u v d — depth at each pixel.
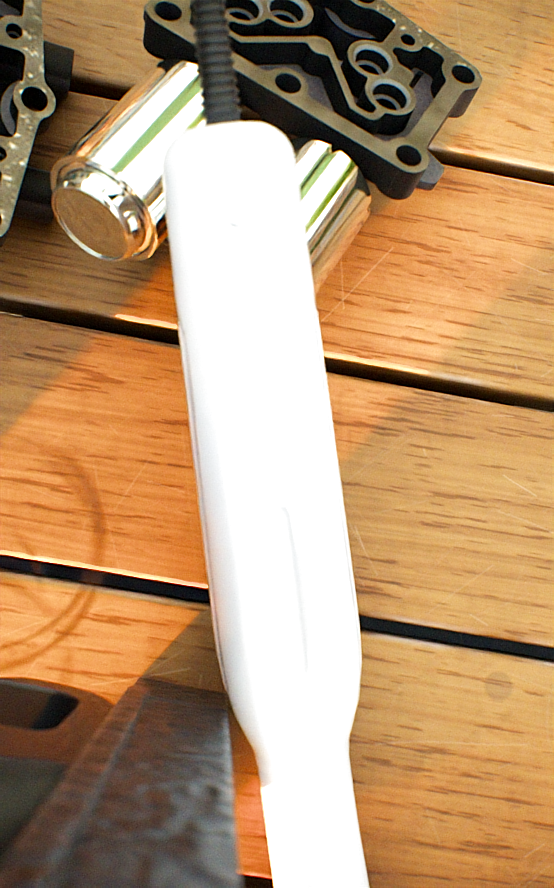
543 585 0.234
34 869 0.078
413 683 0.227
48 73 0.232
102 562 0.226
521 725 0.228
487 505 0.236
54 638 0.222
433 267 0.247
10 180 0.214
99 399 0.233
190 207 0.157
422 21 0.259
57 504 0.227
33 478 0.228
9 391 0.231
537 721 0.228
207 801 0.118
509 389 0.243
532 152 0.255
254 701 0.186
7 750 0.125
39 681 0.186
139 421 0.233
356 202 0.205
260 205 0.157
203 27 0.155
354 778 0.222
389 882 0.218
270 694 0.185
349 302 0.243
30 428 0.230
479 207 0.251
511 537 0.236
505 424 0.241
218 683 0.223
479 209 0.251
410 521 0.234
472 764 0.225
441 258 0.247
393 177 0.208
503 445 0.240
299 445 0.170
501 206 0.251
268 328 0.163
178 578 0.227
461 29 0.260
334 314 0.242
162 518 0.229
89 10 0.251
